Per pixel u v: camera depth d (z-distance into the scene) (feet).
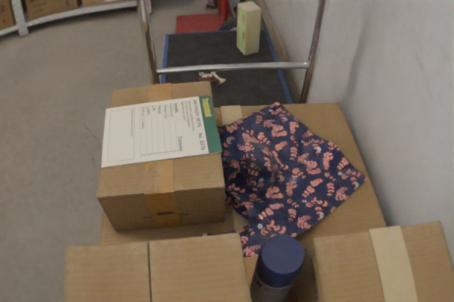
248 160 2.387
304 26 3.998
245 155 2.130
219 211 1.977
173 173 1.842
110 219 1.921
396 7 1.908
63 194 3.779
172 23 6.246
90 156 4.154
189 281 1.097
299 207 2.094
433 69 1.634
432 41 1.587
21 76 5.341
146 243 1.182
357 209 2.141
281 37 5.228
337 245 1.292
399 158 2.138
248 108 2.738
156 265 1.130
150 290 1.086
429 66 1.671
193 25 6.136
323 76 3.543
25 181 3.881
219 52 4.626
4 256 3.180
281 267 1.219
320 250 1.280
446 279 1.140
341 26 2.896
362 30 2.490
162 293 1.066
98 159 4.124
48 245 3.339
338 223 2.079
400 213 2.134
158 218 1.959
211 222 2.072
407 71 1.930
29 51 5.886
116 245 1.175
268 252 1.259
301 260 1.235
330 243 1.298
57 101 4.846
